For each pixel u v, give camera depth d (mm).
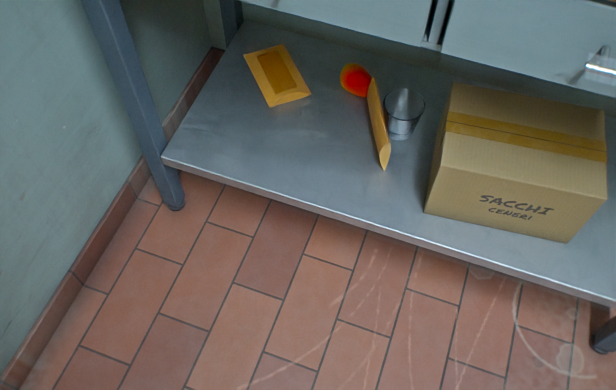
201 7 1449
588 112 1035
